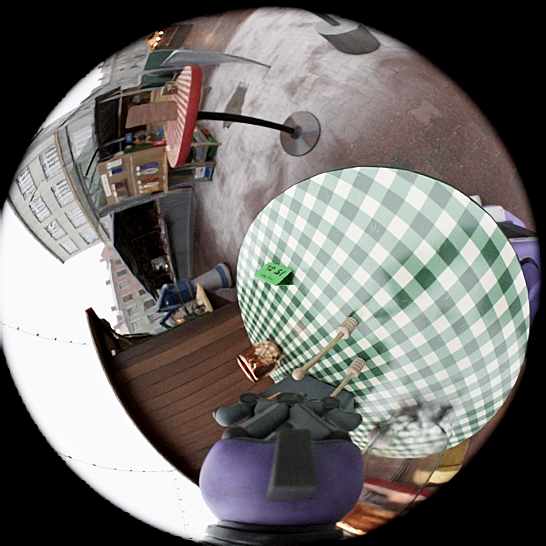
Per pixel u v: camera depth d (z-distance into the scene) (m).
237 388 1.355
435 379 0.101
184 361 1.264
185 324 1.391
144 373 1.048
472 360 0.058
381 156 0.695
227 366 1.410
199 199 3.522
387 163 0.691
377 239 0.138
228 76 1.116
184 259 6.695
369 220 0.138
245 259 0.373
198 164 2.164
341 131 0.799
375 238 0.140
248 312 0.474
